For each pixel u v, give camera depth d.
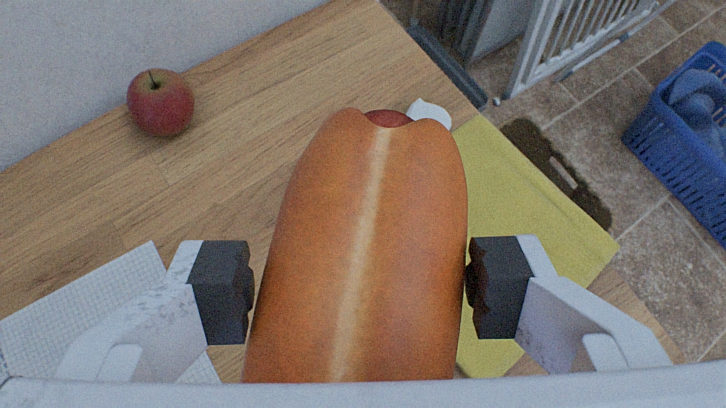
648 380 0.065
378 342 0.098
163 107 0.425
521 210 0.455
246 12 0.509
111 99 0.489
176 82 0.433
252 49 0.517
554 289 0.093
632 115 1.585
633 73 1.656
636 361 0.076
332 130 0.115
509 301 0.101
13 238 0.422
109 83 0.470
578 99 1.594
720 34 1.774
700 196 1.381
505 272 0.099
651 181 1.493
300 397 0.064
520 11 1.375
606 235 0.448
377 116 0.118
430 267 0.104
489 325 0.104
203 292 0.097
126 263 0.421
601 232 0.448
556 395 0.063
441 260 0.105
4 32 0.356
